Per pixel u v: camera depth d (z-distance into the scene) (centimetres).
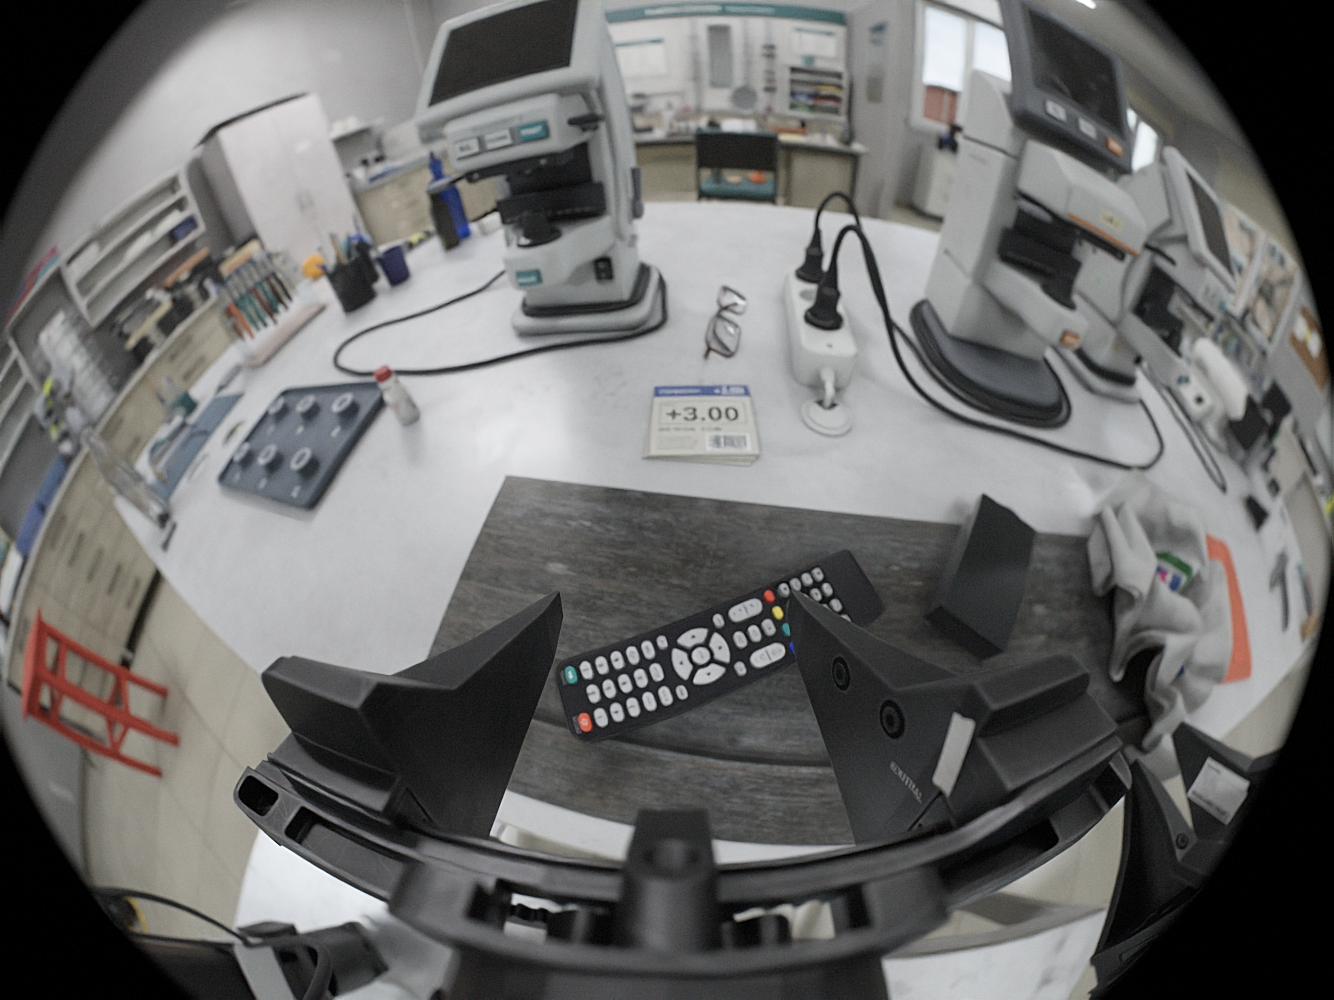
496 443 34.5
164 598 106.8
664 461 31.4
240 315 50.5
